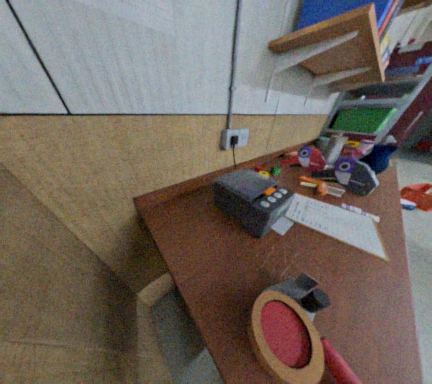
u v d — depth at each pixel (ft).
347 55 1.918
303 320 0.669
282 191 1.334
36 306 0.667
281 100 2.558
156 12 0.981
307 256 1.141
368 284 0.961
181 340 2.631
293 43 1.613
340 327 0.766
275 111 2.603
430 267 3.973
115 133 1.165
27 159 0.921
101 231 1.495
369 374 0.629
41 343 0.620
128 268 2.037
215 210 1.650
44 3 0.711
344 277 1.000
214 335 0.730
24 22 0.701
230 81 1.654
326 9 1.556
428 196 6.116
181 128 1.531
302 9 1.700
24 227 0.805
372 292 0.919
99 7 0.820
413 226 5.423
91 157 1.136
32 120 0.859
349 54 1.884
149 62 1.090
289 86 2.511
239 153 2.489
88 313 1.005
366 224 1.465
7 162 0.873
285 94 2.550
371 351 0.690
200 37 1.235
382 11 1.303
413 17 6.427
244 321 0.781
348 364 0.653
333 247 1.222
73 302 0.912
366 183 1.889
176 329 2.762
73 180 1.131
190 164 1.863
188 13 1.103
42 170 0.990
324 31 1.365
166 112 1.349
